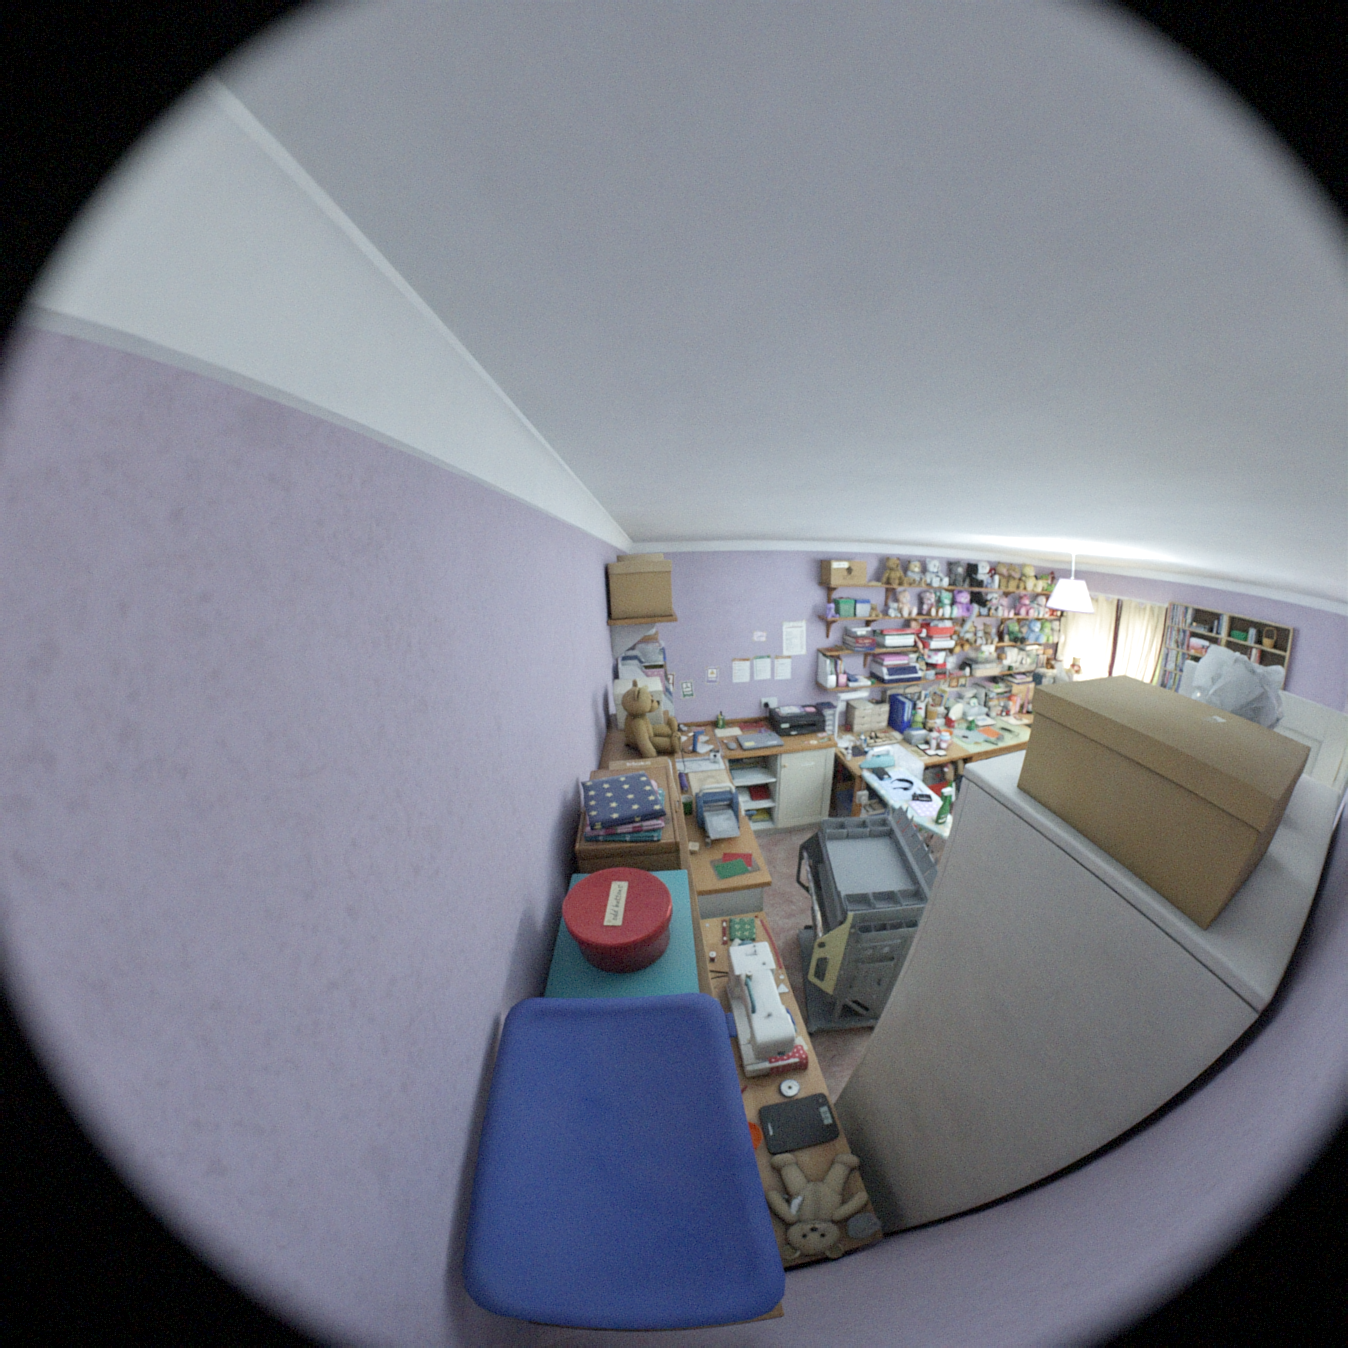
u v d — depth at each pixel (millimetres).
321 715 143
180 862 54
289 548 120
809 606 3531
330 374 116
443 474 267
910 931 1308
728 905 1778
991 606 3596
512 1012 250
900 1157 537
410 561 230
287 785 115
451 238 105
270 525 107
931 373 273
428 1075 139
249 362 68
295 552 124
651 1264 75
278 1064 56
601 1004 270
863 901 1470
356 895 144
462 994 212
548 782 550
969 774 585
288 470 112
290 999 79
